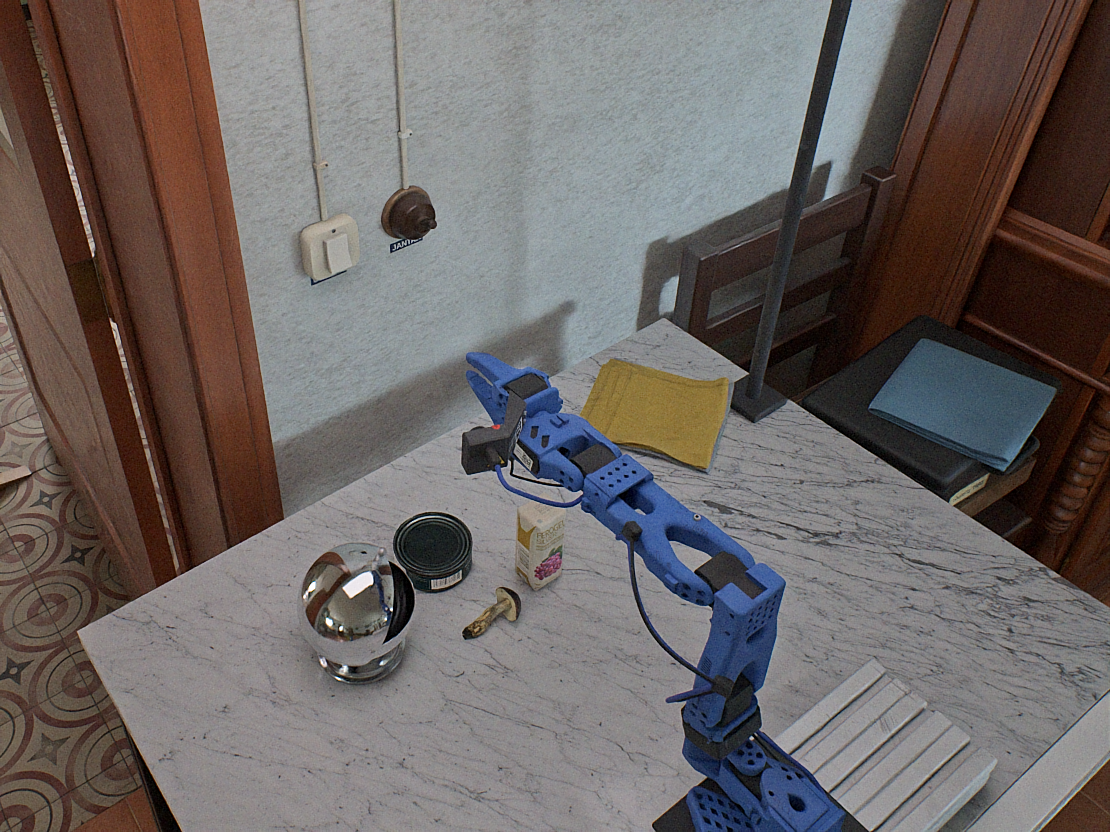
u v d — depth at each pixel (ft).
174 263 3.572
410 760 3.215
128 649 3.550
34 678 6.851
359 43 3.605
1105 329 5.558
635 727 3.281
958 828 3.037
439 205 4.218
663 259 5.349
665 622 3.573
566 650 3.496
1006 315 5.974
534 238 4.669
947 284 5.928
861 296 6.419
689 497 4.005
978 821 3.061
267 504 4.412
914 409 5.153
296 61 3.494
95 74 3.411
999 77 5.382
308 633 3.282
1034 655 3.460
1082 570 6.686
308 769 3.203
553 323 5.071
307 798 3.135
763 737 2.949
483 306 4.697
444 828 3.056
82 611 7.238
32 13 3.598
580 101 4.400
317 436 4.480
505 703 3.352
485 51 3.956
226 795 3.151
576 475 2.809
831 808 2.697
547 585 3.701
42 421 8.395
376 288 4.243
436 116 3.973
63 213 4.230
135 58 3.122
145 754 3.260
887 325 6.365
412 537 3.761
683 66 4.678
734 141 5.193
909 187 5.938
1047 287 5.720
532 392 2.976
